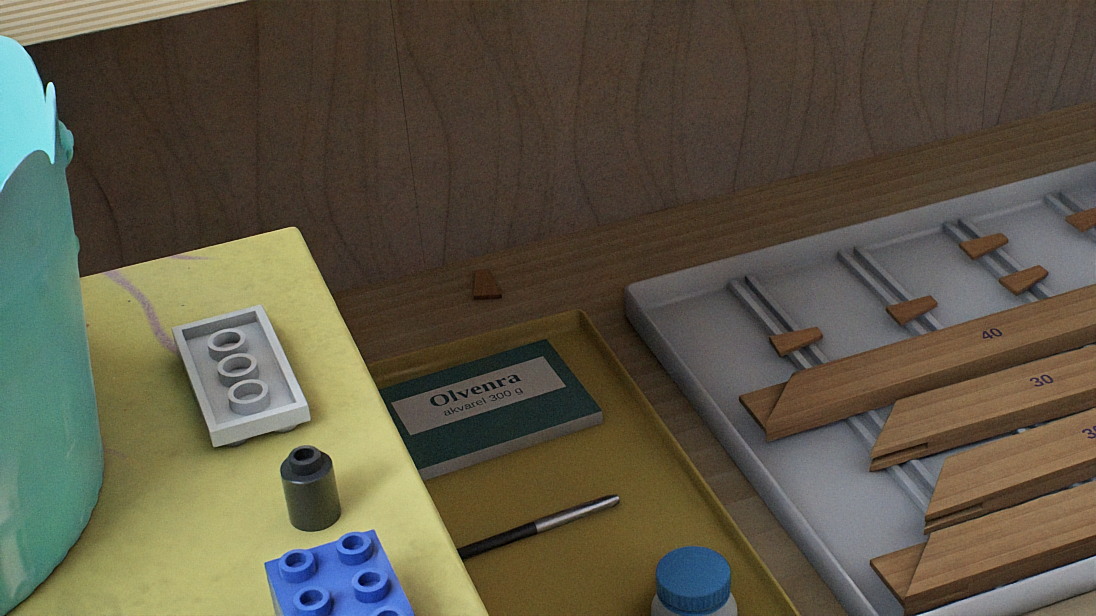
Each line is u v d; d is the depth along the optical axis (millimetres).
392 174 1456
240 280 620
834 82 1571
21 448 465
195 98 1357
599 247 1467
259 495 518
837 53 1555
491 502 1193
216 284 618
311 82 1385
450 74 1426
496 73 1441
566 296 1408
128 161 1364
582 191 1534
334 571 460
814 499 1173
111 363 581
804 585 1110
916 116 1626
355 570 459
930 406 1209
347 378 565
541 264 1451
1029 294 1347
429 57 1411
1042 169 1526
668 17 1472
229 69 1354
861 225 1415
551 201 1528
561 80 1467
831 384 1238
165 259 635
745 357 1314
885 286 1382
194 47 1335
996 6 1591
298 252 633
